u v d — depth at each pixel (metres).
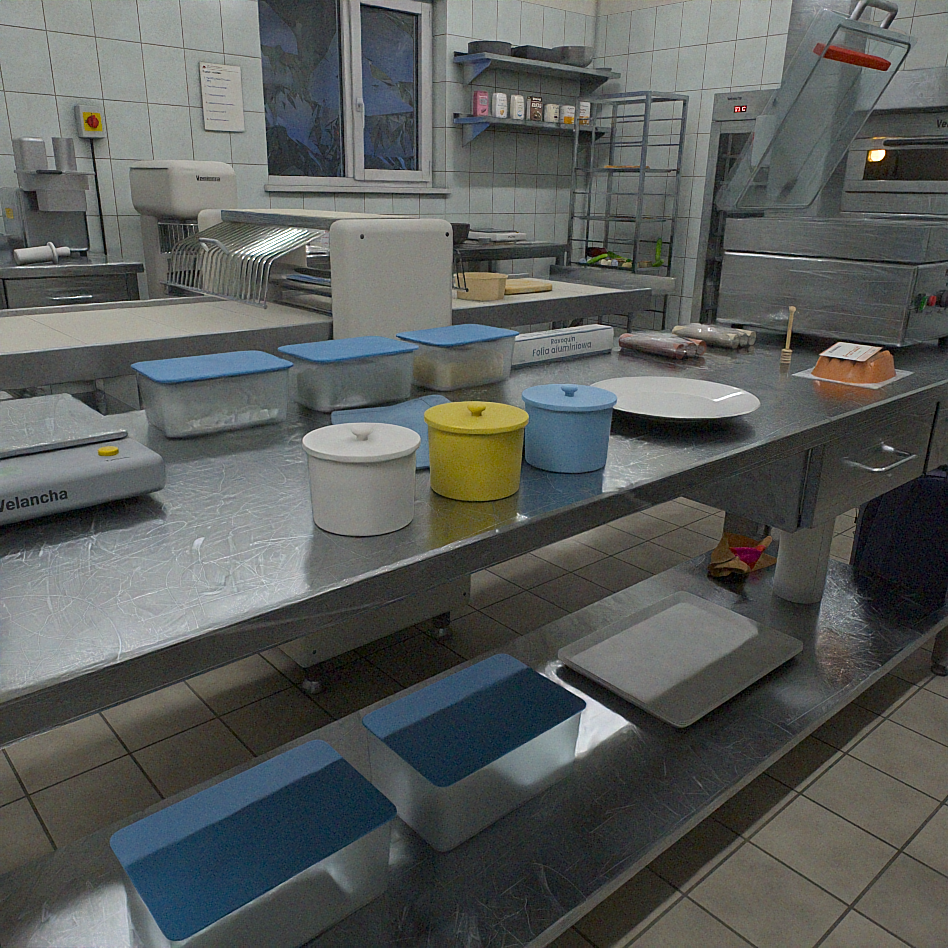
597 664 1.762
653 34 5.291
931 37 4.145
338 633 1.958
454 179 5.161
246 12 4.078
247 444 1.067
